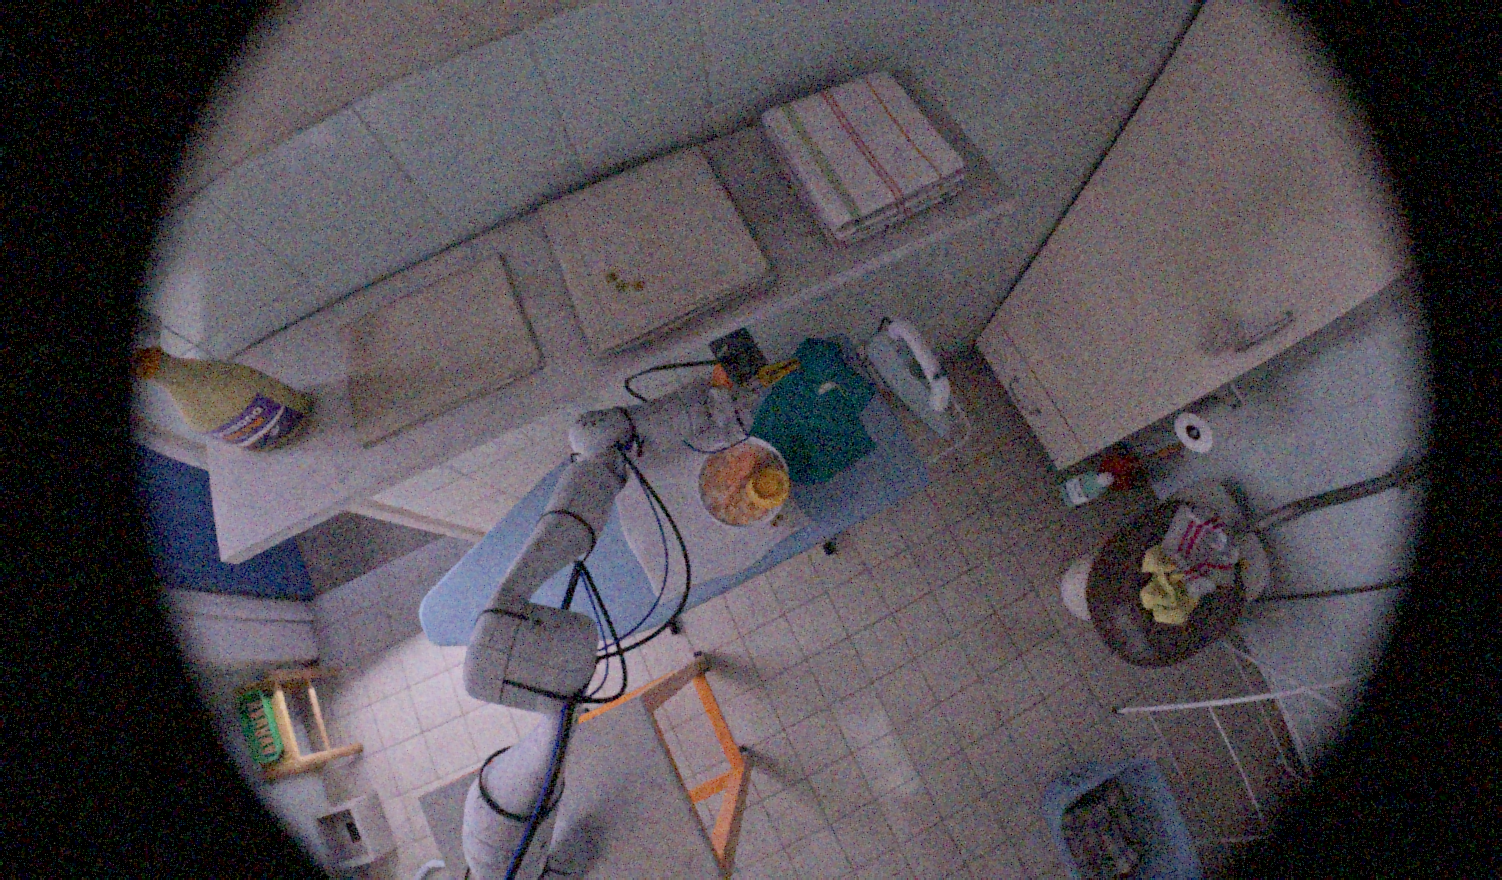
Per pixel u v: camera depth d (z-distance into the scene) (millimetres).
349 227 504
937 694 1704
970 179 610
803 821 1585
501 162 532
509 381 531
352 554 1838
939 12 612
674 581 997
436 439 513
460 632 966
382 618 1769
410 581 1811
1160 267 1122
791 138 573
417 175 497
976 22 650
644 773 874
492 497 1235
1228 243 950
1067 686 1704
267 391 464
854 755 1647
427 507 1121
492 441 1014
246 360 542
